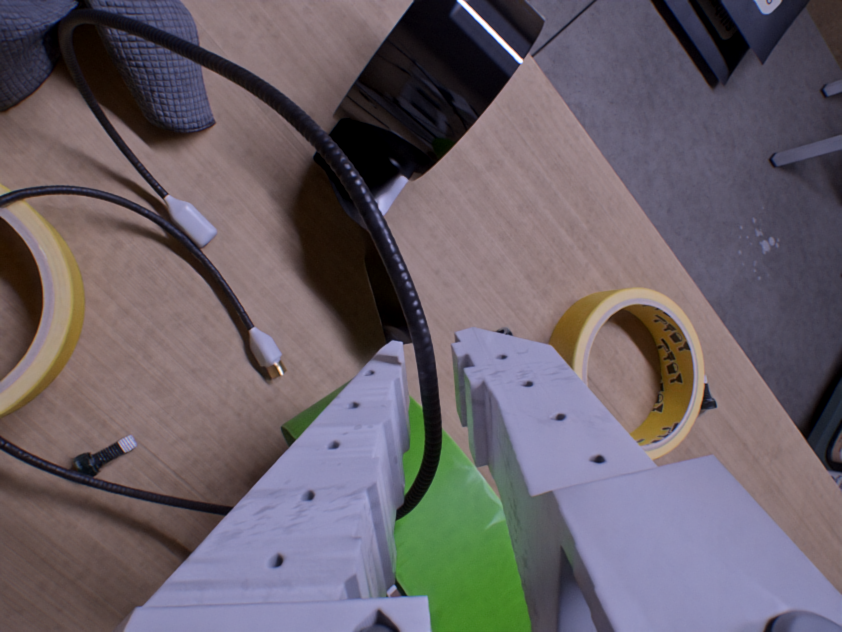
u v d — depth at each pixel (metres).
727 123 1.704
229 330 0.240
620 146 1.522
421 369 0.097
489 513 0.158
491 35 0.199
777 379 1.725
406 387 0.110
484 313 0.291
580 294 0.317
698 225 1.625
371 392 0.091
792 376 1.755
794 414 1.749
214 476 0.234
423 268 0.279
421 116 0.207
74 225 0.219
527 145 0.309
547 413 0.080
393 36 0.193
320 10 0.265
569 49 1.472
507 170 0.302
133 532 0.221
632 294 0.300
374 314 0.267
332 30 0.267
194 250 0.230
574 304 0.313
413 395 0.272
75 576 0.212
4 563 0.203
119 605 0.217
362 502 0.068
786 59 1.844
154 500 0.202
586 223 0.322
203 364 0.235
